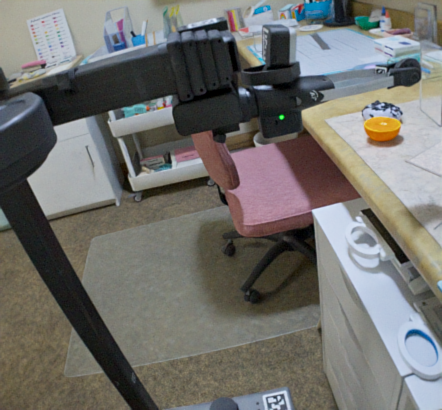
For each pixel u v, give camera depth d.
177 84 0.366
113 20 2.014
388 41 1.180
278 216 1.152
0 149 0.268
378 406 0.611
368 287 0.610
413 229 0.525
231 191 1.303
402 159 0.672
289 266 1.545
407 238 0.520
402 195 0.588
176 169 2.093
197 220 1.939
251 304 1.424
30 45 2.017
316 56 1.314
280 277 1.506
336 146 0.767
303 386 1.106
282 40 0.435
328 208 0.804
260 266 1.391
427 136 0.721
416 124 0.770
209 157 1.078
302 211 1.150
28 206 0.478
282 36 0.433
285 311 1.363
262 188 1.264
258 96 0.473
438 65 1.056
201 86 0.370
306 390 1.092
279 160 1.396
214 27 0.396
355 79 0.488
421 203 0.562
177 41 0.345
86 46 2.068
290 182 1.261
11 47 2.005
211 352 1.282
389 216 0.567
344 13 1.838
